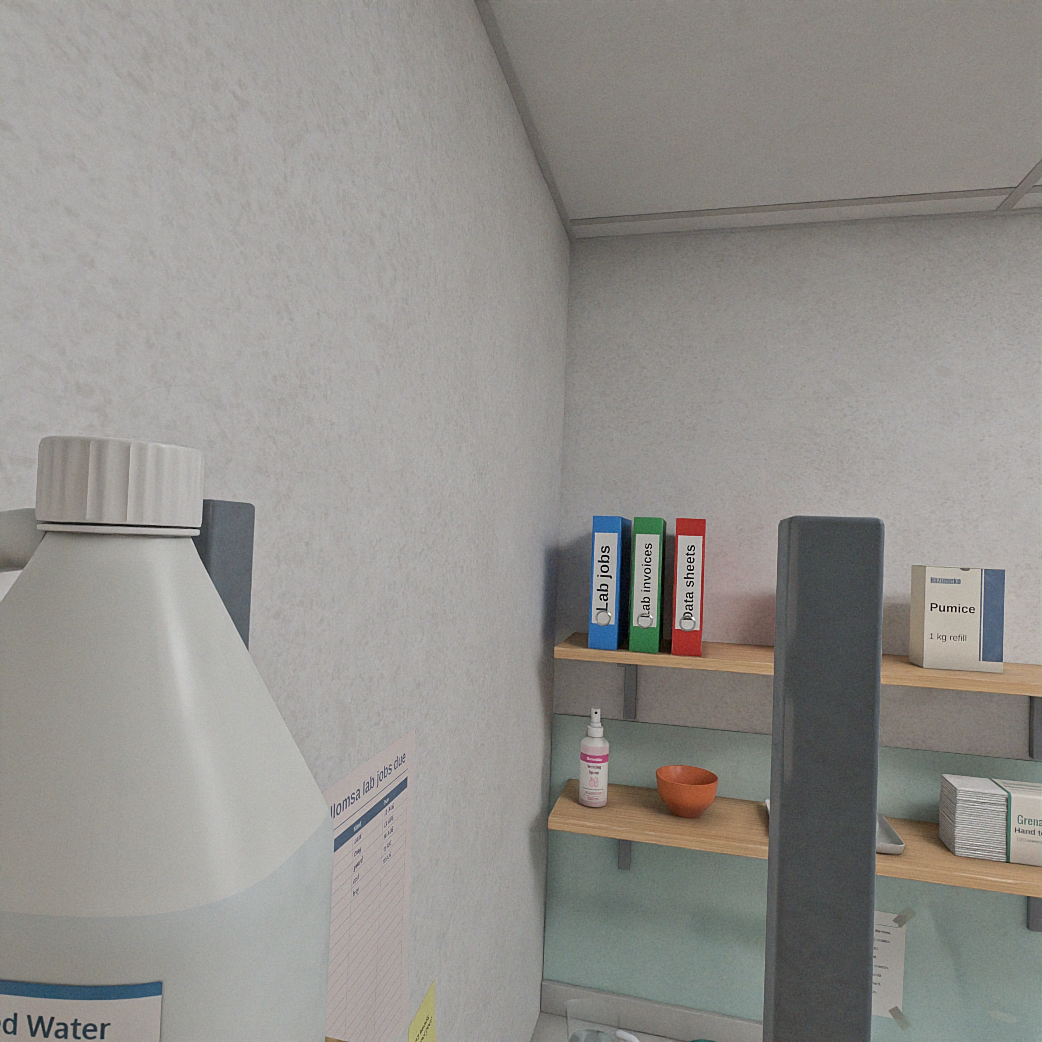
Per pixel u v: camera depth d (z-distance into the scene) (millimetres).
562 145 1121
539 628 1300
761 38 870
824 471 1345
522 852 1222
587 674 1441
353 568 573
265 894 181
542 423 1267
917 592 1192
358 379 571
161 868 168
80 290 311
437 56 715
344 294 544
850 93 967
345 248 543
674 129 1067
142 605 191
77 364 311
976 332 1289
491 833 1017
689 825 1216
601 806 1283
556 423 1396
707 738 1375
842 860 262
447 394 777
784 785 268
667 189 1247
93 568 190
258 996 179
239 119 414
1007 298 1279
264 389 447
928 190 1216
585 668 1443
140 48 340
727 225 1377
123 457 194
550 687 1425
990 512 1275
